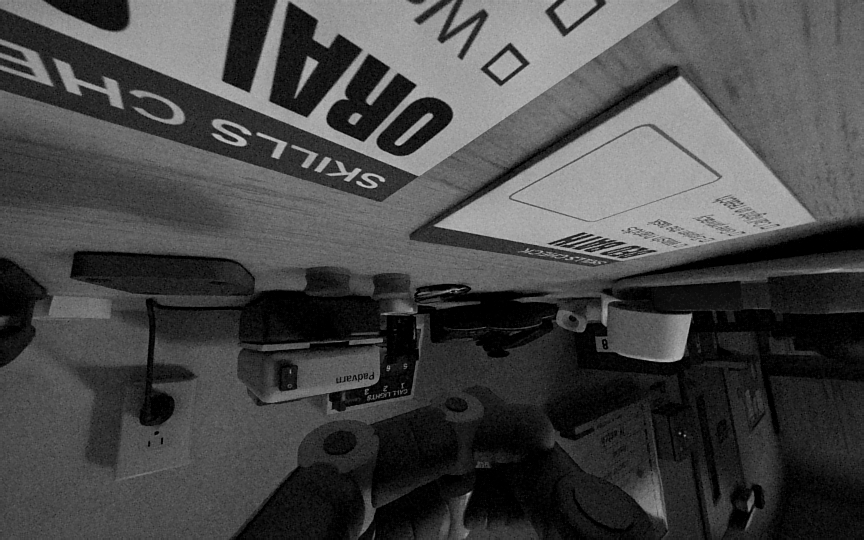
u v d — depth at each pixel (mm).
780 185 92
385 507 63
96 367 398
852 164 85
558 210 105
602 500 56
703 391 1924
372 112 55
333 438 55
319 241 138
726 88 55
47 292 246
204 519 438
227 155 66
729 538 1775
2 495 341
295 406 531
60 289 235
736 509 1952
